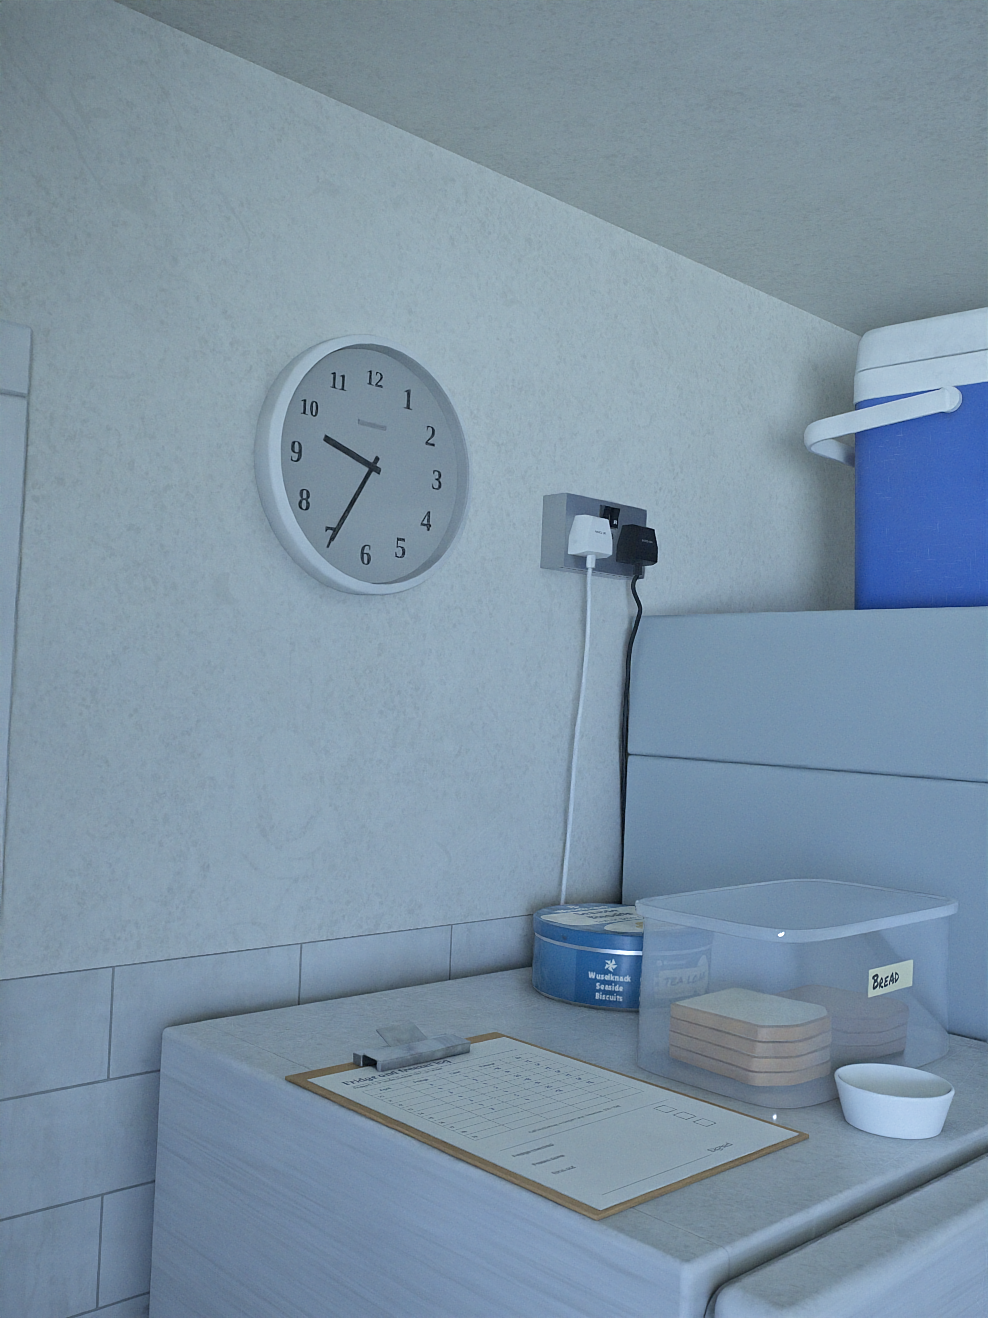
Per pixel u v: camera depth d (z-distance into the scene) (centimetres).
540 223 144.0
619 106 122.6
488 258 138.3
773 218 148.8
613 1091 93.4
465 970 136.4
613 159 134.6
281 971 119.8
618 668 154.0
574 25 108.2
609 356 152.5
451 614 134.8
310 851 122.2
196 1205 101.3
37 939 103.2
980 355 131.6
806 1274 65.7
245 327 116.7
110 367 107.4
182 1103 103.8
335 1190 87.7
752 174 136.8
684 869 142.4
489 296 138.5
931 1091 91.2
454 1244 78.4
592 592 150.6
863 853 125.9
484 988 126.7
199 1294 100.3
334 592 124.0
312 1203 89.6
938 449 134.6
